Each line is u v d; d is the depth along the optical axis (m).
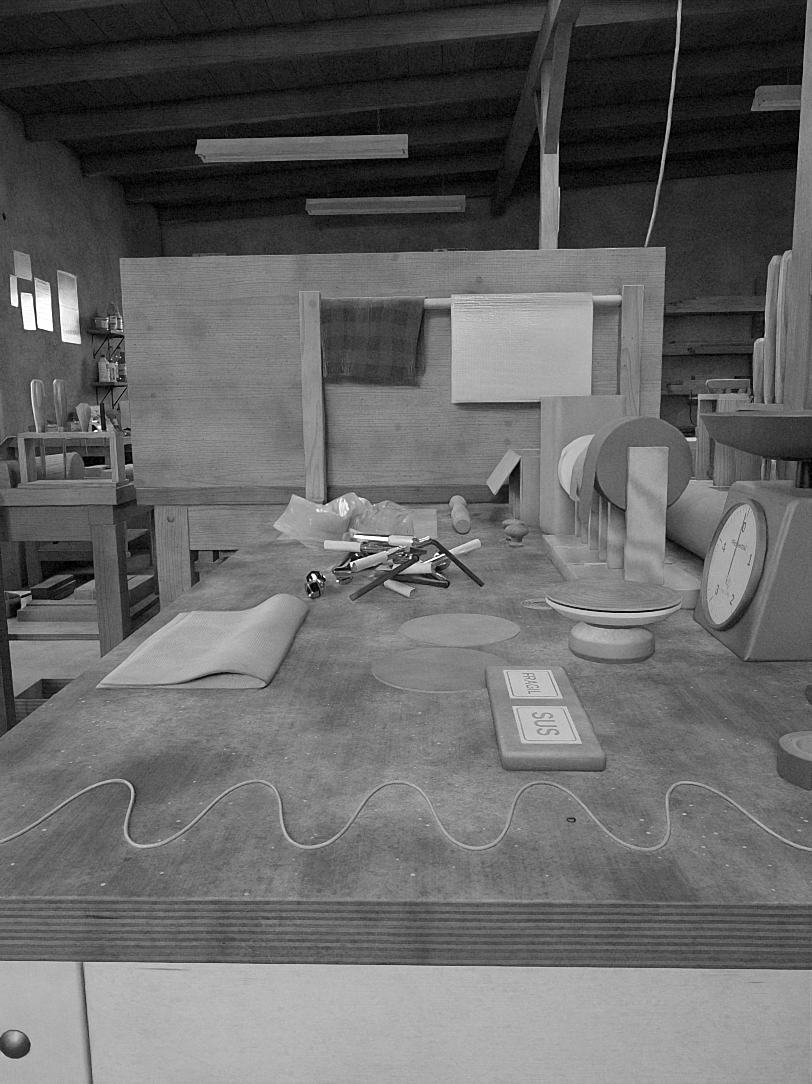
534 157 6.630
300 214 7.634
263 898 0.422
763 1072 0.477
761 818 0.494
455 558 1.125
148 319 1.969
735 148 6.605
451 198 6.696
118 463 2.063
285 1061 0.486
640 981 0.470
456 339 1.852
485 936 0.421
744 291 7.606
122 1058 0.490
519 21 4.141
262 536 1.542
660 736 0.615
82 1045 0.485
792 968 0.418
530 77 4.534
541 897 0.419
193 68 4.270
